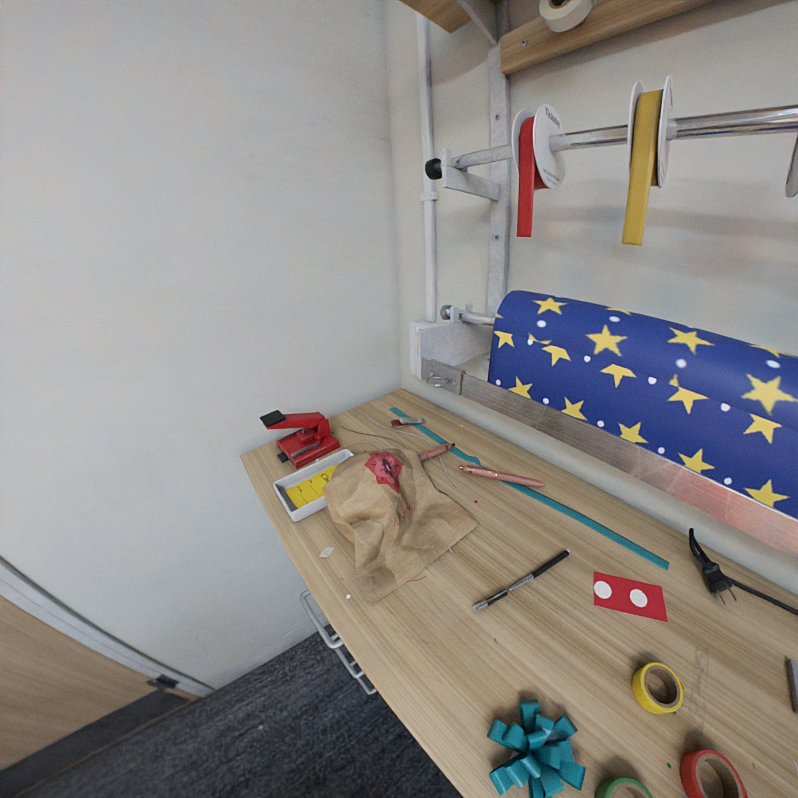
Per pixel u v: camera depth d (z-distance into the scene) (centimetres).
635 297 26.7
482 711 16.7
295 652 85.1
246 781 47.5
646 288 25.3
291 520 36.7
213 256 36.4
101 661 40.6
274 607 74.2
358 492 31.9
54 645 32.8
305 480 42.6
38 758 32.2
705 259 19.2
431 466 45.4
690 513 27.3
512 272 39.0
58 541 31.9
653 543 27.5
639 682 15.0
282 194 38.5
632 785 9.5
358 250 51.5
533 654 20.2
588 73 18.8
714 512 13.9
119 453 36.5
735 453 14.1
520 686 18.0
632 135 12.9
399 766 53.5
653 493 31.4
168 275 33.3
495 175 32.6
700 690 13.4
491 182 31.7
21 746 29.3
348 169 42.9
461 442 50.4
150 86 20.7
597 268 29.1
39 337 24.2
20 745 29.1
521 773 11.5
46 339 24.9
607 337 21.1
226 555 57.2
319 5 25.5
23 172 16.7
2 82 11.8
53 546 31.4
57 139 17.5
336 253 49.0
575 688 16.8
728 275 18.0
